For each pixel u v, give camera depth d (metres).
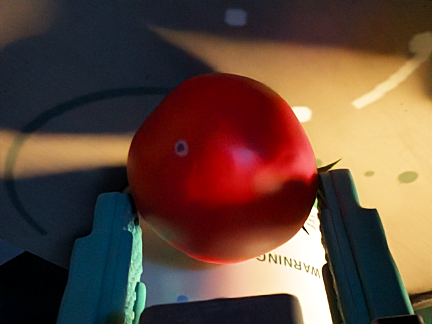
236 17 0.215
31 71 0.235
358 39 0.222
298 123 0.212
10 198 0.298
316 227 0.270
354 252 0.180
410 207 0.302
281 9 0.212
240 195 0.191
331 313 0.195
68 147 0.269
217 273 0.239
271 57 0.229
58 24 0.218
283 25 0.218
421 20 0.215
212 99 0.197
